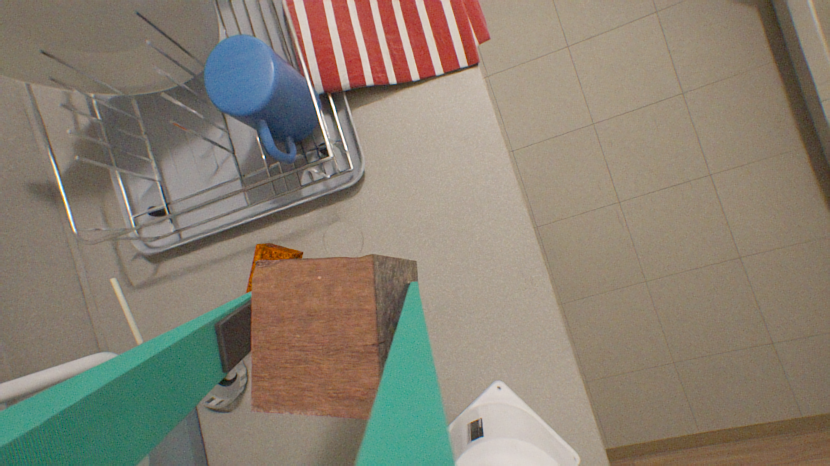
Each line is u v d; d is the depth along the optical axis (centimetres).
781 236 115.9
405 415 5.2
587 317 124.9
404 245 41.9
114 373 7.1
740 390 118.4
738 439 118.5
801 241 115.1
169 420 8.2
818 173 114.2
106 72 40.0
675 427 121.4
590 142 123.8
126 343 47.8
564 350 39.4
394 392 5.8
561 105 125.1
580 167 124.5
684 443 120.8
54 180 49.0
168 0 34.6
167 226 46.1
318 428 43.9
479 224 40.5
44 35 35.5
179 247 46.4
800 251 115.2
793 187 115.2
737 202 117.4
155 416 7.8
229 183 42.3
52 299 45.0
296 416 44.3
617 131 122.4
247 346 11.1
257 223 44.6
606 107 122.8
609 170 123.0
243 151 44.3
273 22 43.5
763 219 116.5
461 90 40.6
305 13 38.6
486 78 128.8
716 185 118.2
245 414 45.3
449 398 41.4
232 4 44.1
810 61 103.8
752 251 117.1
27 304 42.6
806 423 115.7
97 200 48.1
